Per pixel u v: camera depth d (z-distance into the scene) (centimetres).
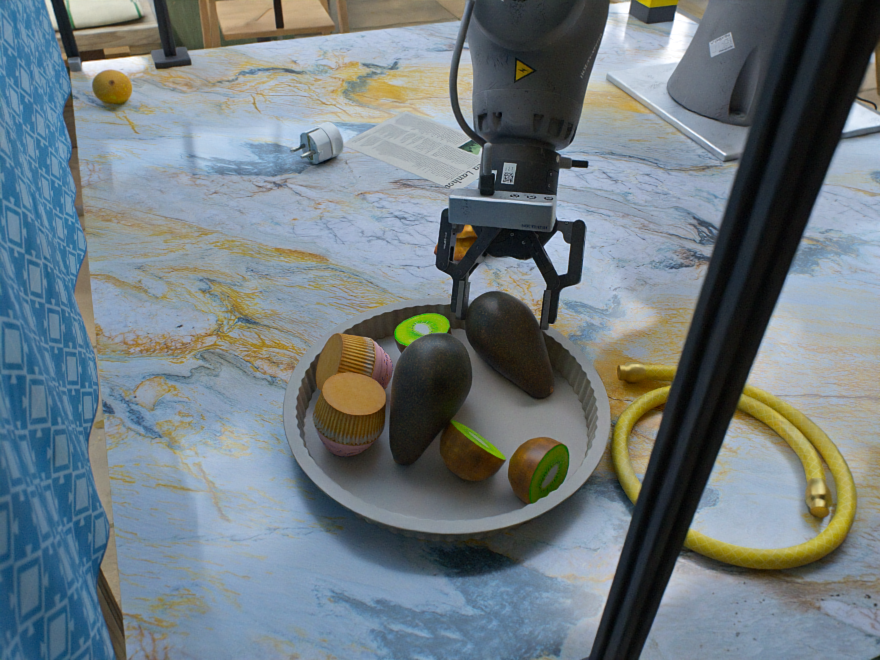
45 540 40.9
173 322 78.6
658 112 119.8
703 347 29.4
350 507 57.9
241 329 78.0
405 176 103.2
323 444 65.2
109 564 151.5
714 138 111.9
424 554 58.4
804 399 72.4
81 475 54.2
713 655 52.8
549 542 59.5
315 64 132.6
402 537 59.5
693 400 30.1
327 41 141.2
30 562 38.4
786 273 26.3
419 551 58.6
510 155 68.8
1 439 37.7
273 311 80.4
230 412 69.1
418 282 85.0
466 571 57.4
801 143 22.6
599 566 58.0
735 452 67.1
